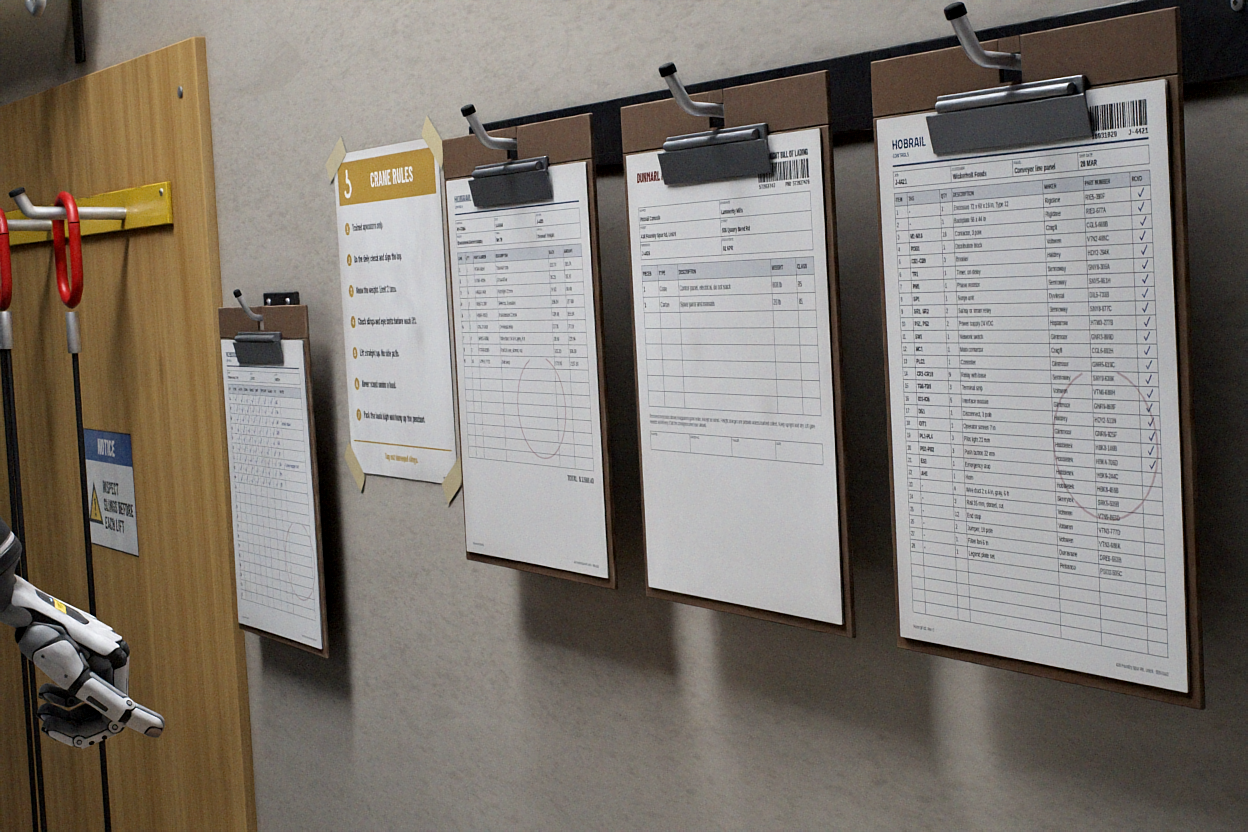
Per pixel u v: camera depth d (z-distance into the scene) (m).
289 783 2.151
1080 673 1.067
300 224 2.009
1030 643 1.097
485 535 1.630
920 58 1.138
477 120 1.529
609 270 1.518
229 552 2.219
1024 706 1.167
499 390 1.592
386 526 1.892
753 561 1.314
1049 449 1.073
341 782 2.031
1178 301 0.990
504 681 1.714
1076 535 1.061
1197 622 0.996
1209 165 1.019
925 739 1.245
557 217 1.494
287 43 2.001
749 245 1.290
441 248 1.749
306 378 1.958
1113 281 1.024
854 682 1.301
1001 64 1.071
